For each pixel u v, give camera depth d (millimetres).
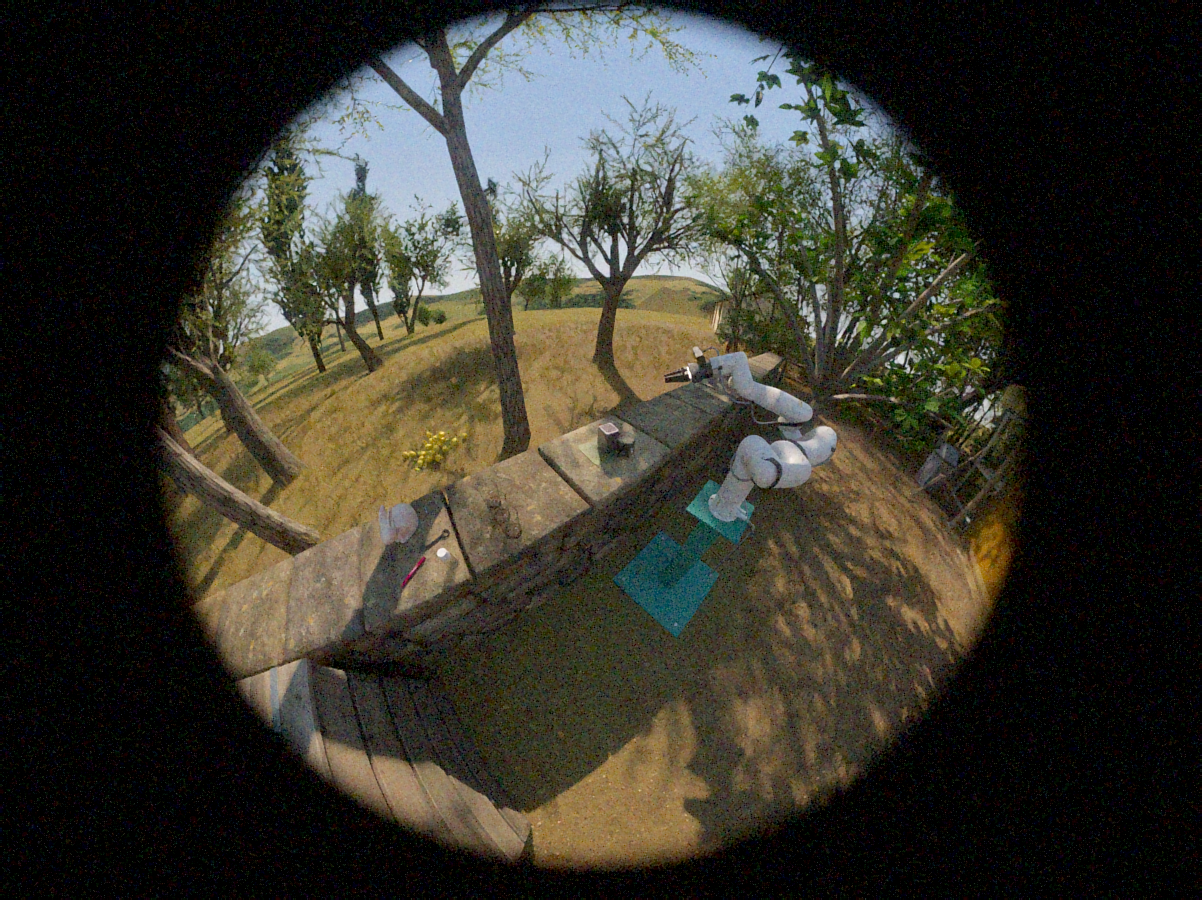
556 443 1075
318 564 398
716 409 1462
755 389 702
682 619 940
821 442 500
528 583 810
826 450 486
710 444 1858
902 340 720
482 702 556
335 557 445
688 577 1146
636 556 1281
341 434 2186
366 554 496
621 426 1222
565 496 808
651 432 1182
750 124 419
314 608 285
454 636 651
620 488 862
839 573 956
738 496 615
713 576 1134
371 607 370
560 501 787
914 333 536
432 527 639
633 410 1384
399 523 551
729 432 2332
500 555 595
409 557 532
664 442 1123
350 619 317
